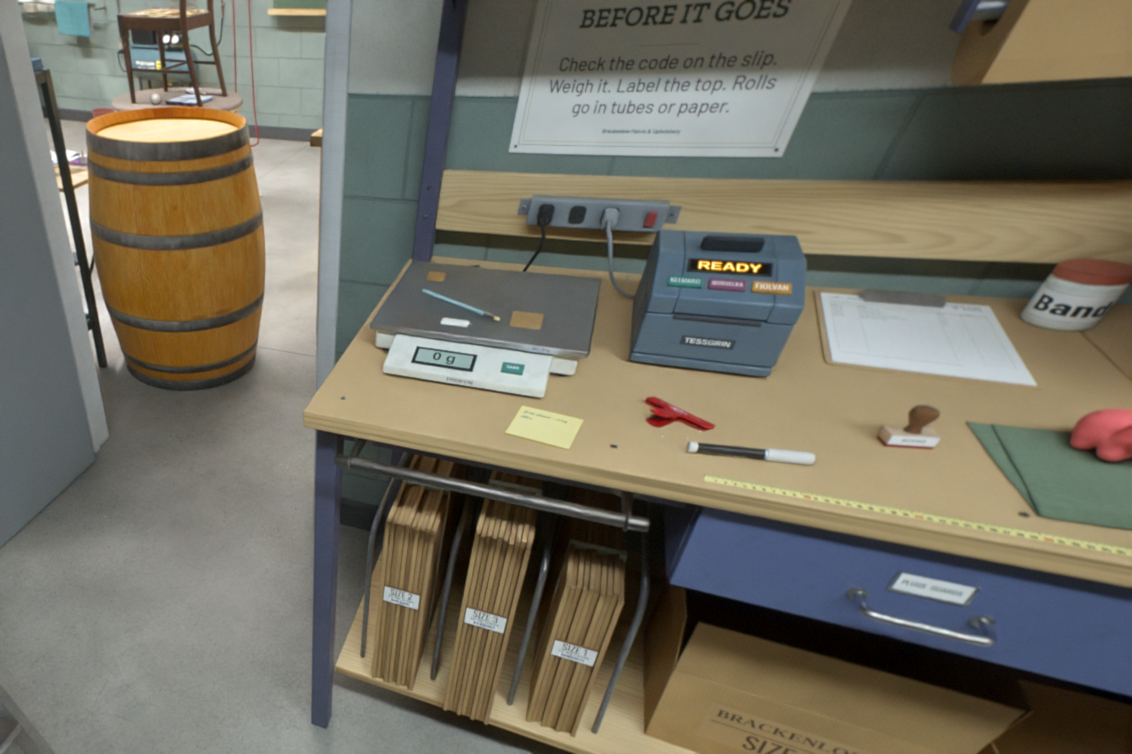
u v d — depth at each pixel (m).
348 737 1.685
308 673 1.829
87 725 1.729
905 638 1.018
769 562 1.024
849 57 1.294
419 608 1.442
